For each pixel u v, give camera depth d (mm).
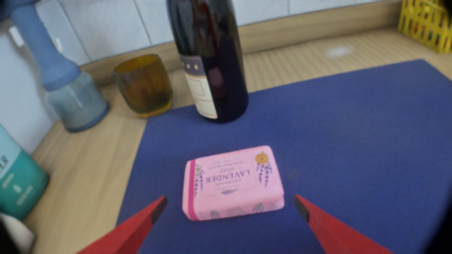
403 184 183
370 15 428
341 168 212
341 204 185
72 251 198
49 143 359
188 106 353
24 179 240
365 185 193
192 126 311
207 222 199
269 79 373
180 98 383
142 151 291
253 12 428
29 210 242
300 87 332
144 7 407
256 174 191
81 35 428
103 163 293
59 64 317
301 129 265
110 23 419
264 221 189
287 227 181
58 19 402
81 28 419
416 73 300
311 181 209
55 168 304
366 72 328
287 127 272
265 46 462
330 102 292
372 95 285
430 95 259
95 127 367
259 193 178
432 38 337
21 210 231
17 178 231
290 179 216
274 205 180
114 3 396
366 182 195
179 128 314
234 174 197
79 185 269
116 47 452
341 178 204
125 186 254
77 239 208
